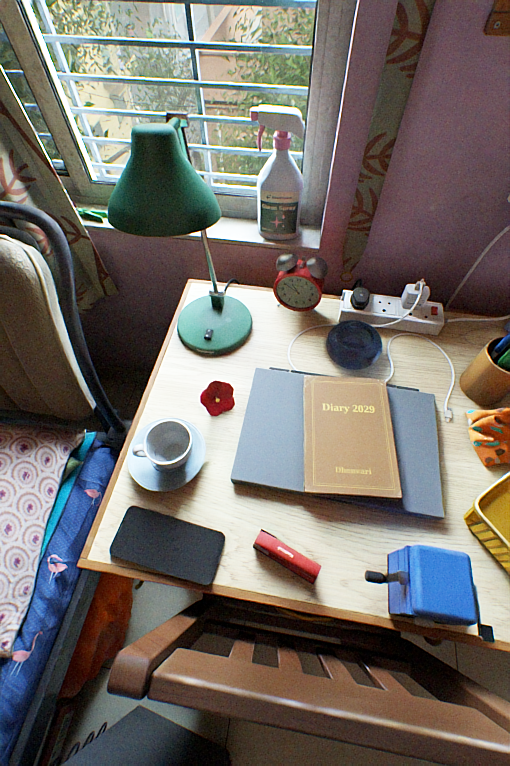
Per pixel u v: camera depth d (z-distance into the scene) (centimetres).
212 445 62.6
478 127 57.8
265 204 76.2
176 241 86.5
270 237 82.6
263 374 67.7
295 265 70.7
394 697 36.1
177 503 57.5
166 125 37.9
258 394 65.4
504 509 56.2
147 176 37.8
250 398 65.0
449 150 61.2
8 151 66.2
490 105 55.2
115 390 148.4
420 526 55.3
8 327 63.1
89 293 95.5
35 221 59.2
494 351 61.0
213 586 51.3
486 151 60.4
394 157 63.5
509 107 55.1
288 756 91.0
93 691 98.0
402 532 54.9
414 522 55.6
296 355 72.6
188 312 76.3
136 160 38.0
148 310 109.9
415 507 54.7
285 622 70.9
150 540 53.8
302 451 59.6
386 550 53.6
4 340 65.2
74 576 77.3
